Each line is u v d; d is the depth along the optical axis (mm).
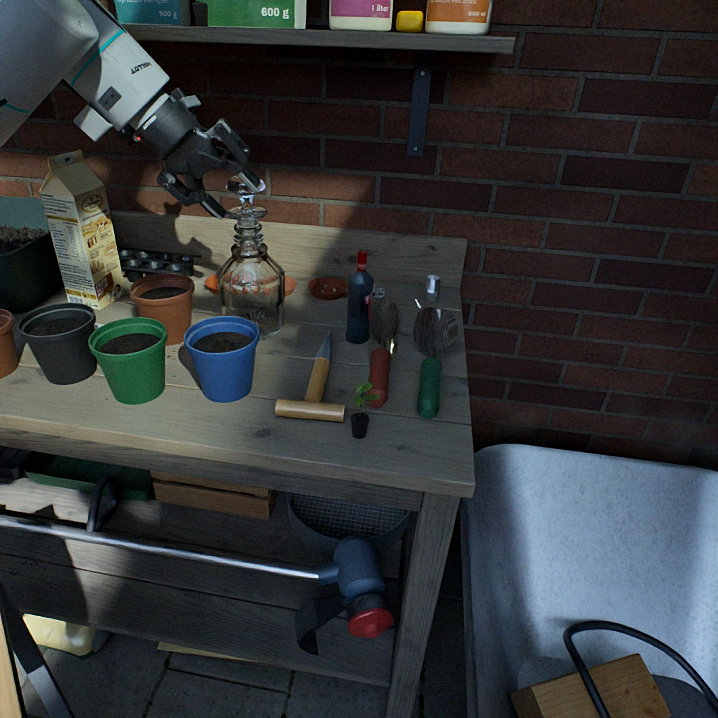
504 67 858
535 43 834
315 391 698
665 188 910
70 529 1089
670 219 934
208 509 1219
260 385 745
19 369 761
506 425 1230
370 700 1146
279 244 1066
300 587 1060
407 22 673
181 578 1068
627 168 904
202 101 969
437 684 1178
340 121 946
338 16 751
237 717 1109
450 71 875
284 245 1065
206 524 1188
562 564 974
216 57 926
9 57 502
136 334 719
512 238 1002
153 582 1062
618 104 857
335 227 1052
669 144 874
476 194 971
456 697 1155
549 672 897
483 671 718
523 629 939
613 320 1051
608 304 1036
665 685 881
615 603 946
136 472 1315
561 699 768
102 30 590
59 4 495
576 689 779
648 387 1115
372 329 849
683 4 775
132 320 724
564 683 783
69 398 706
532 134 903
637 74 831
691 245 951
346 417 690
